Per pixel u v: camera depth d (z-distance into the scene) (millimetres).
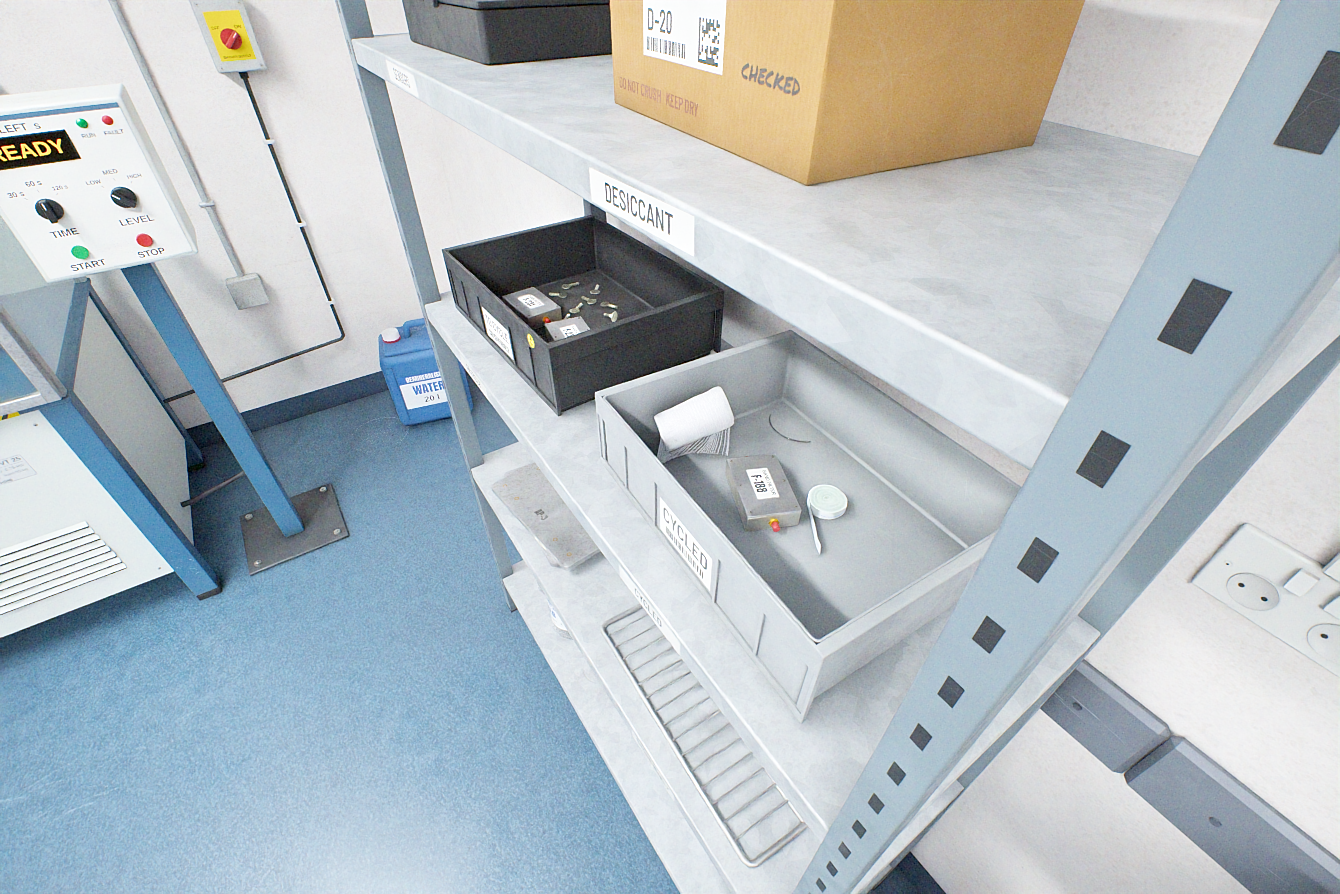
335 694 1562
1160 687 652
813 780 493
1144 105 483
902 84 343
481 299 933
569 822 1346
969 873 1081
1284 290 135
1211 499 478
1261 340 142
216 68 1679
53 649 1636
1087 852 826
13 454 1316
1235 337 146
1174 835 701
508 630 1719
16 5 1451
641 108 480
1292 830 571
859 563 653
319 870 1262
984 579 241
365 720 1512
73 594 1555
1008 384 204
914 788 338
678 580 646
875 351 249
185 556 1669
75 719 1490
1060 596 215
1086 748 739
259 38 1754
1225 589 555
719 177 360
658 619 623
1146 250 287
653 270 1042
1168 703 651
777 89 345
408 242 1034
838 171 355
